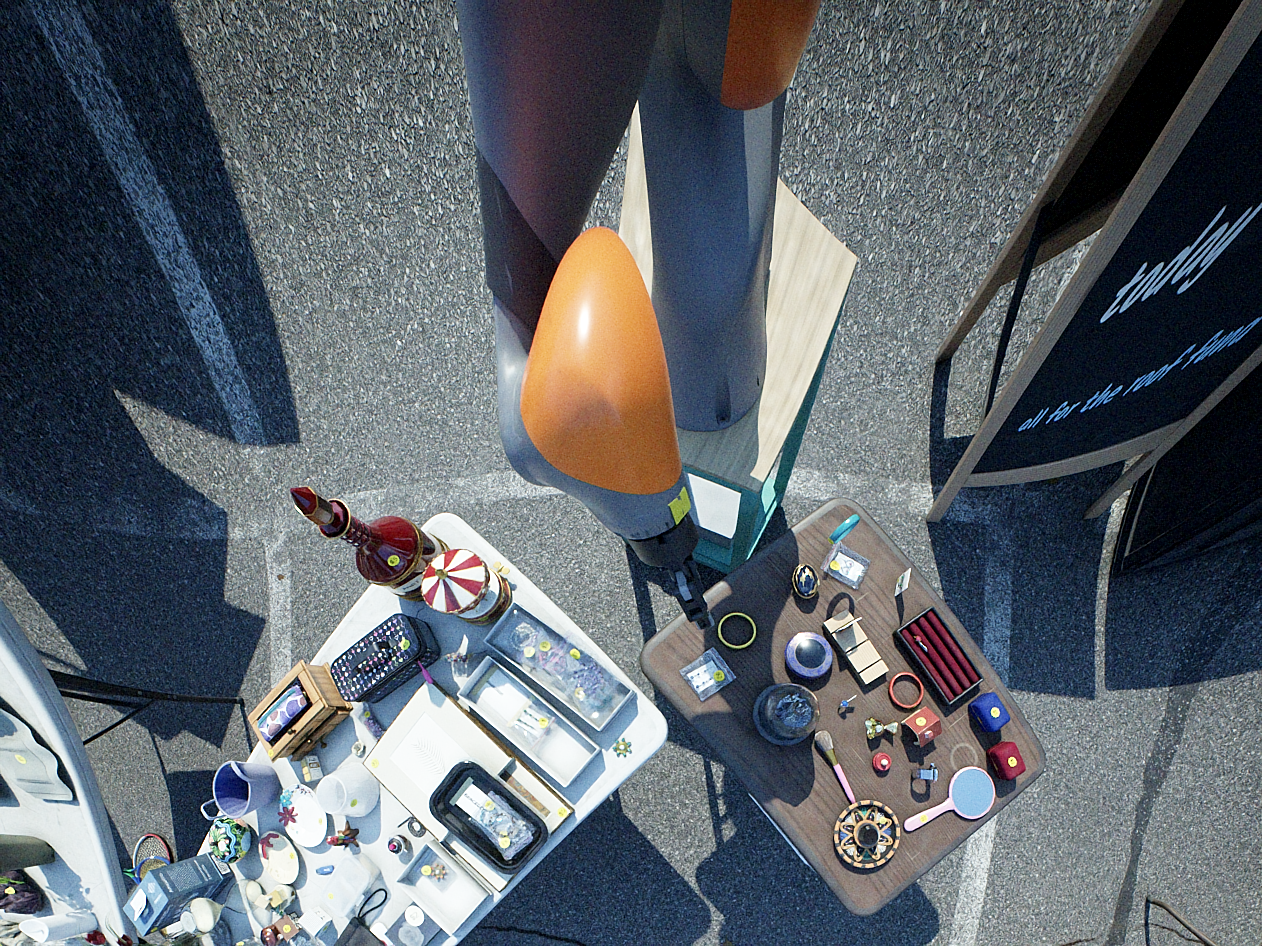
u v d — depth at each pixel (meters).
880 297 1.229
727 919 1.977
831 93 1.165
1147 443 1.163
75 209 1.368
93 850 1.277
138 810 1.995
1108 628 1.453
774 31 0.469
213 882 1.183
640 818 1.874
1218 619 1.420
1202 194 0.865
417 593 0.939
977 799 1.054
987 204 1.189
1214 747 1.550
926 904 1.894
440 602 0.851
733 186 0.569
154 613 1.679
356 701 1.023
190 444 1.482
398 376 1.365
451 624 1.020
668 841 1.895
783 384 0.767
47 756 1.163
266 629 1.683
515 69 0.284
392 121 1.238
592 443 0.333
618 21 0.281
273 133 1.273
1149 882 1.757
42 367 1.477
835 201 1.194
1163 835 1.684
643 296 0.293
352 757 1.136
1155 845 1.702
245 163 1.293
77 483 1.560
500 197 0.305
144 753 1.893
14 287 1.434
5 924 1.349
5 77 1.331
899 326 1.241
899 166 1.180
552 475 0.376
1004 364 1.254
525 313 0.332
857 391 1.289
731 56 0.478
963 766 1.042
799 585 0.912
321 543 1.559
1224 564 1.375
